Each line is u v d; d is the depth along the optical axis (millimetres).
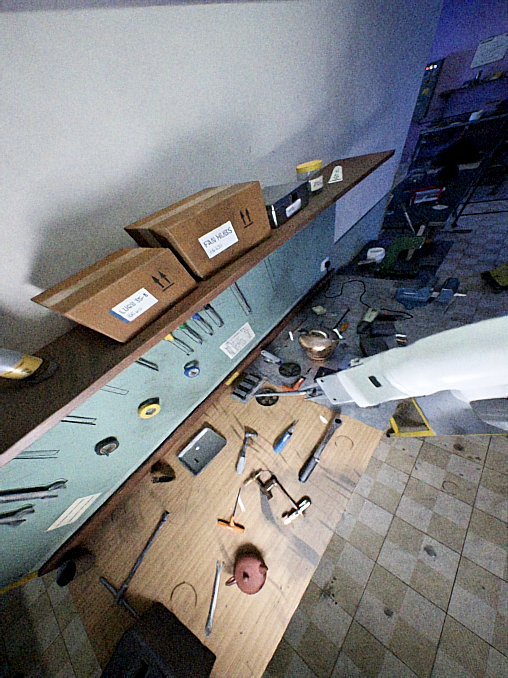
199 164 498
